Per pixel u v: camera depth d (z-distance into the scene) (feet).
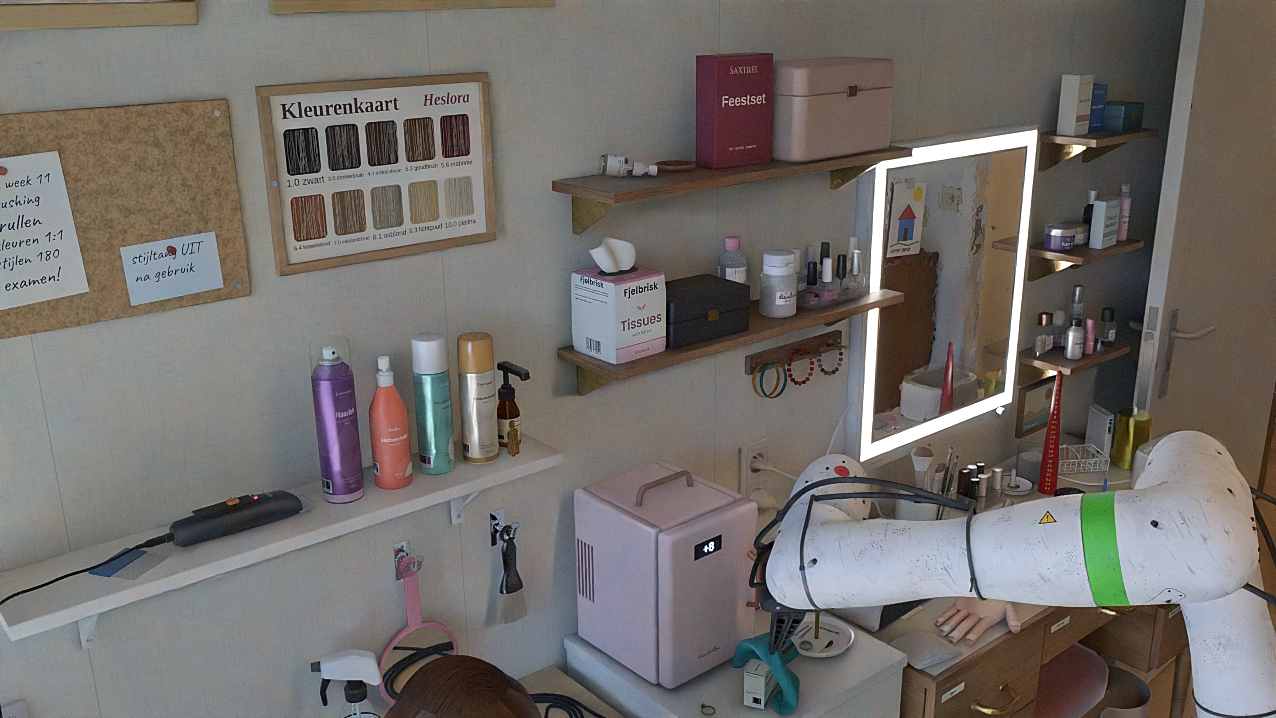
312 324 4.943
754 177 5.766
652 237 6.077
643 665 5.835
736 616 5.923
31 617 4.009
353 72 4.796
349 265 4.990
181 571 4.315
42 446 4.350
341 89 4.731
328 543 5.247
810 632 6.276
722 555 5.735
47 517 4.422
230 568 4.431
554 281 5.727
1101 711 8.092
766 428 7.037
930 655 6.251
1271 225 9.879
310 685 5.363
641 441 6.377
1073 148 8.058
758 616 6.474
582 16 5.465
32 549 4.414
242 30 4.465
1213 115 8.460
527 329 5.689
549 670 6.216
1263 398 10.788
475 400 5.149
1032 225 8.432
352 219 4.926
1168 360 8.850
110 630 4.686
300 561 5.176
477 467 5.221
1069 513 4.078
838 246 7.072
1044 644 6.828
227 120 4.469
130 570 4.318
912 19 7.020
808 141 5.990
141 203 4.336
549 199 5.591
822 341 7.117
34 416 4.306
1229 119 8.692
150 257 4.399
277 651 5.208
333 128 4.776
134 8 4.133
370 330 5.130
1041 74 8.051
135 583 4.231
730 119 5.809
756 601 5.886
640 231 6.013
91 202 4.222
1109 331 8.777
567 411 5.980
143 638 4.785
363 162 4.898
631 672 5.959
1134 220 9.405
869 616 6.528
